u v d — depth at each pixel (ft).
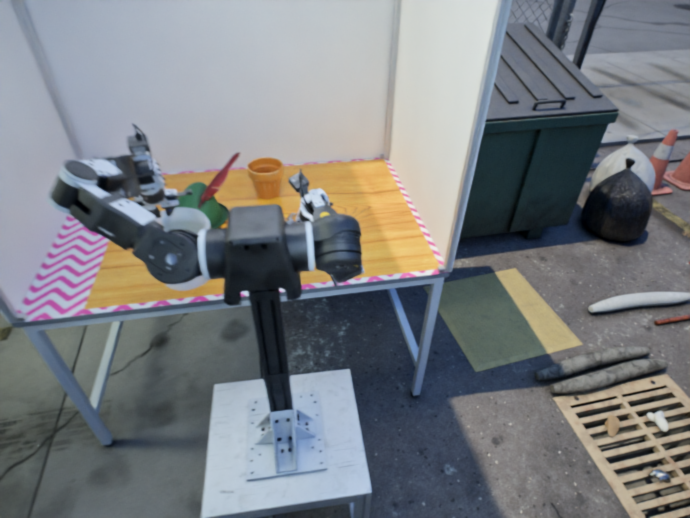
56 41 5.098
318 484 3.942
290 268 2.726
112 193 2.653
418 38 5.005
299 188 3.882
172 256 2.673
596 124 7.643
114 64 5.358
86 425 5.972
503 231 8.960
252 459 4.069
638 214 8.841
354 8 5.461
